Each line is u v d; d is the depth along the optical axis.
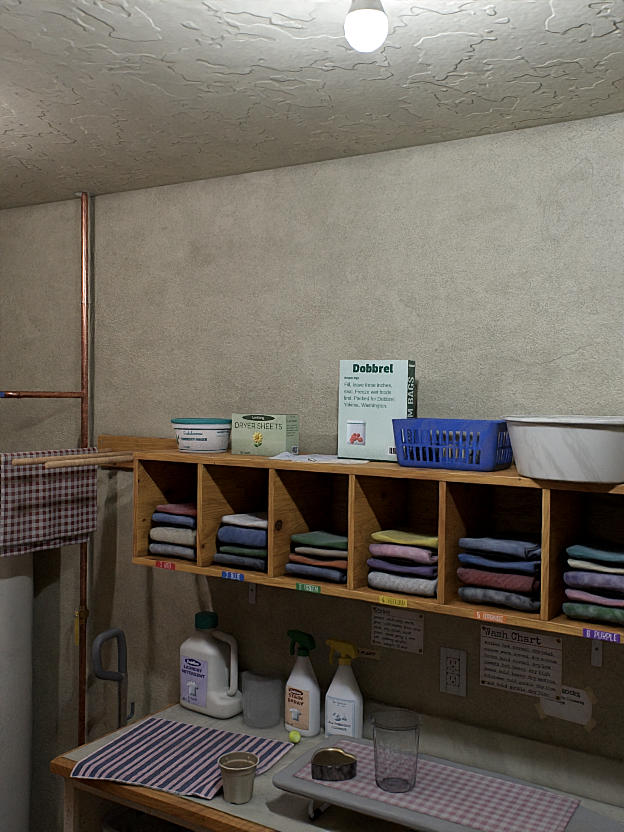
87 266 2.787
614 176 1.937
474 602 1.895
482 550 1.856
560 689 2.025
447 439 1.917
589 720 1.992
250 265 2.484
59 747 2.957
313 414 2.378
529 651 2.063
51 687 2.974
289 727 2.320
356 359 2.301
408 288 2.215
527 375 2.052
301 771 1.892
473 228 2.117
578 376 1.988
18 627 2.702
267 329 2.456
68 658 2.926
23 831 2.772
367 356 2.283
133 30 1.520
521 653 2.073
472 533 1.998
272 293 2.444
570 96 1.825
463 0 1.388
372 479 2.055
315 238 2.363
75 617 2.799
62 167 2.459
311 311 2.375
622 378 1.936
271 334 2.449
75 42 1.577
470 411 2.131
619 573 1.712
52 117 2.011
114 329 2.781
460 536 1.937
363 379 2.132
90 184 2.655
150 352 2.699
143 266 2.707
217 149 2.247
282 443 2.241
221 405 2.552
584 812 1.738
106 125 2.062
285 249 2.417
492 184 2.089
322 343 2.358
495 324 2.092
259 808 1.904
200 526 2.231
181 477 2.500
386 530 2.075
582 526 1.950
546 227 2.021
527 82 1.745
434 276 2.175
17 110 1.967
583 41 1.545
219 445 2.352
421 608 1.894
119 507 2.785
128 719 2.781
